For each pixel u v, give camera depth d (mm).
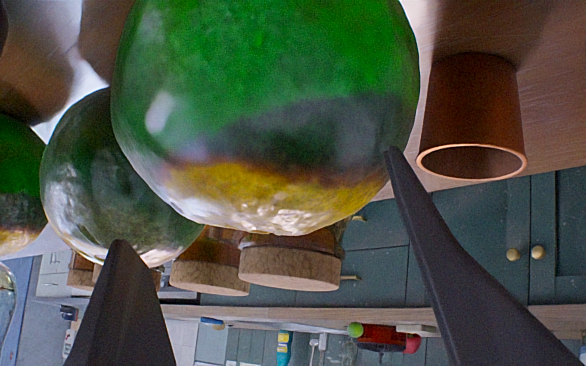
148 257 242
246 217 139
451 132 194
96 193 222
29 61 246
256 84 120
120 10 201
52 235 703
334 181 132
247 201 132
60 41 226
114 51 231
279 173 127
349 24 125
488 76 197
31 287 4945
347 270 1976
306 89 121
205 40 122
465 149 225
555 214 1465
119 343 114
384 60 129
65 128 233
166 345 130
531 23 179
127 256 127
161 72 126
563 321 1334
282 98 121
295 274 248
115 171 222
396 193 106
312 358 2628
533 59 200
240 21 121
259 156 124
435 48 203
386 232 1890
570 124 246
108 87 247
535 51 195
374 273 1884
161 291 2877
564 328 1502
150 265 251
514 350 76
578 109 232
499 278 1551
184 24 124
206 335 3491
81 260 451
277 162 125
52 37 223
